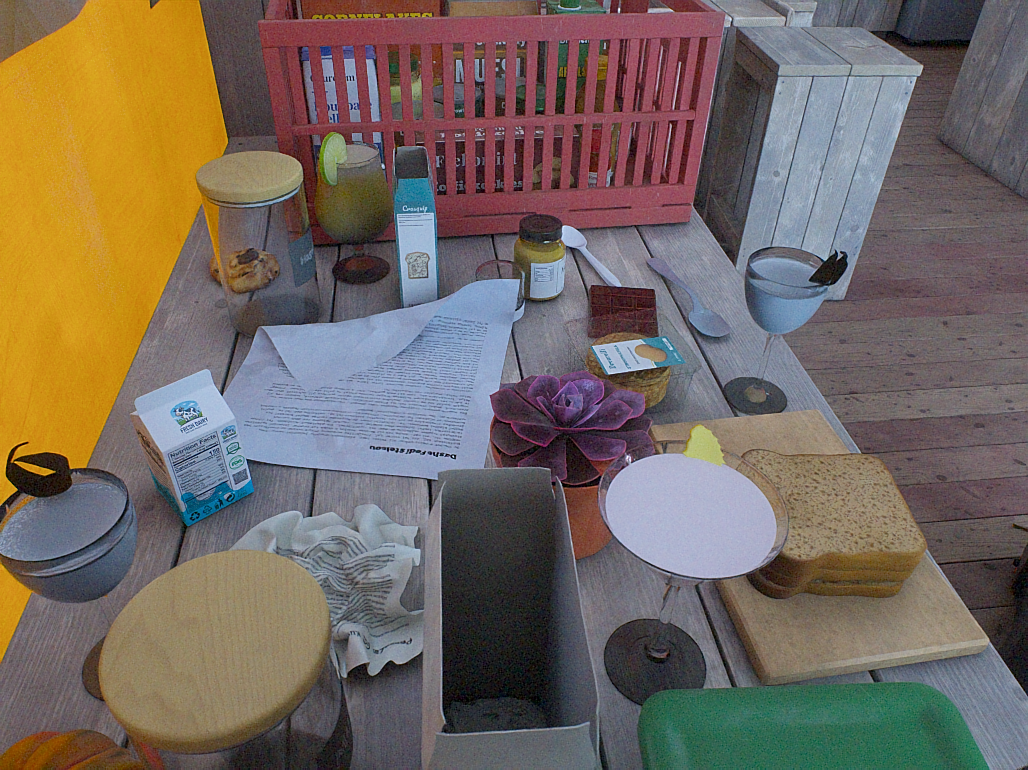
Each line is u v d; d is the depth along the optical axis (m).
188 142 1.248
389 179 0.979
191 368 0.804
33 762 0.436
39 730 0.502
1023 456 2.007
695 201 3.119
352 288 0.934
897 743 0.437
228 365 0.817
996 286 2.682
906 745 0.436
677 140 1.014
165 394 0.599
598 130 1.048
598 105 1.075
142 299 1.023
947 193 3.278
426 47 0.892
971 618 0.565
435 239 0.820
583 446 0.574
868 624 0.559
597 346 0.756
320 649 0.359
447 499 0.397
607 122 0.975
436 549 0.354
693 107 0.991
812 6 2.697
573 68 0.934
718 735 0.439
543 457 0.567
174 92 1.192
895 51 2.229
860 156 2.281
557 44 0.914
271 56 0.863
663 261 0.996
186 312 0.886
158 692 0.339
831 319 2.495
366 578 0.550
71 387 0.794
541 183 1.019
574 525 0.584
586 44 1.092
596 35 0.908
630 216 1.060
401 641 0.553
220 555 0.399
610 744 0.504
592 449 0.570
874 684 0.461
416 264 0.834
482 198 1.008
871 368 2.292
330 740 0.391
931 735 0.441
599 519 0.588
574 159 1.025
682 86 0.972
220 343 0.840
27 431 0.687
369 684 0.532
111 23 0.945
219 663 0.350
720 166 2.656
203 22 1.260
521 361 0.829
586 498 0.559
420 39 0.878
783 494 0.590
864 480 0.603
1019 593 1.648
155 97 1.101
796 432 0.721
